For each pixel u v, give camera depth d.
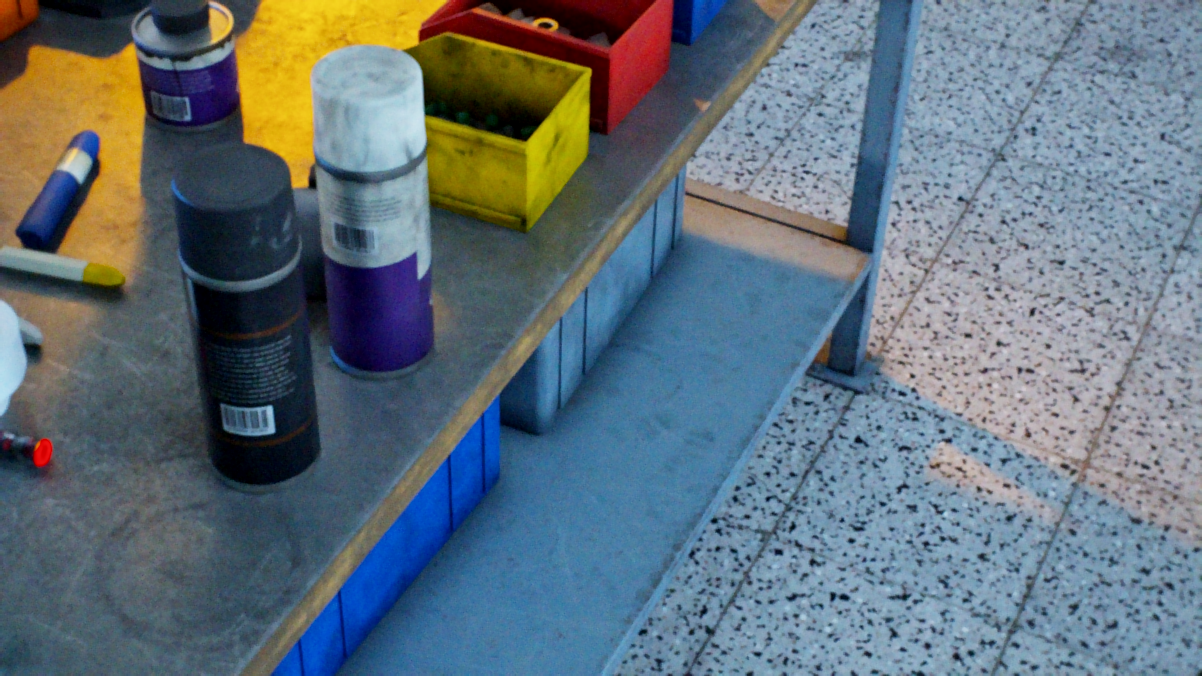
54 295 1.272
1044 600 2.202
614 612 1.891
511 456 2.054
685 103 1.463
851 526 2.283
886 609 2.185
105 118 1.429
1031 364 2.514
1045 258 2.686
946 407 2.447
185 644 1.049
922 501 2.318
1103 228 2.742
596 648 1.856
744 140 2.887
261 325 1.052
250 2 1.559
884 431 2.410
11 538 1.106
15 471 1.147
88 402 1.194
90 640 1.050
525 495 2.010
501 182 1.316
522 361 1.280
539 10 1.521
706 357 2.184
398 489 1.158
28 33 1.516
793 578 2.218
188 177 1.020
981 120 2.944
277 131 1.422
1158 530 2.291
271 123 1.430
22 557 1.095
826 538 2.267
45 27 1.523
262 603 1.073
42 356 1.226
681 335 2.212
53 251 1.307
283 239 1.030
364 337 1.192
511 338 1.250
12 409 1.188
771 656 2.129
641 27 1.416
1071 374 2.501
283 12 1.549
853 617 2.175
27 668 1.034
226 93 1.411
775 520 2.288
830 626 2.164
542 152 1.316
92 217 1.337
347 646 1.814
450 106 1.430
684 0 1.501
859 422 2.421
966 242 2.710
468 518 1.983
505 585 1.914
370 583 1.818
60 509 1.124
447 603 1.895
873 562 2.240
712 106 1.475
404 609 1.887
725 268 2.308
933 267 2.665
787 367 2.175
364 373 1.213
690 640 2.144
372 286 1.163
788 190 2.794
